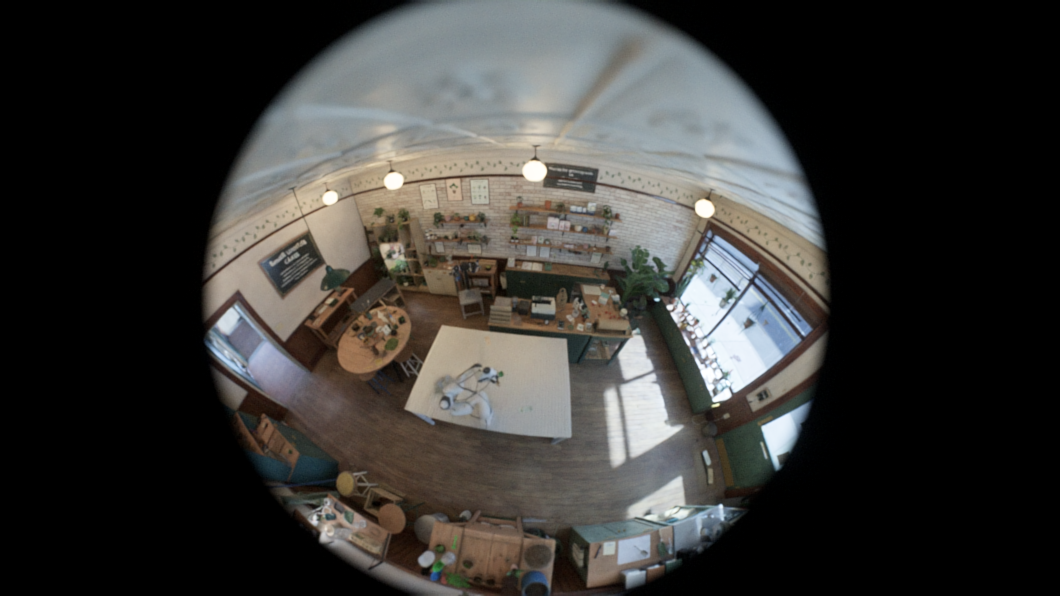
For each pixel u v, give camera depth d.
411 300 4.253
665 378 2.720
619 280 3.678
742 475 0.882
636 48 0.088
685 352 2.650
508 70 0.194
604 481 1.637
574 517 1.325
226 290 0.869
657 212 2.828
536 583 0.450
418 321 3.746
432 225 3.646
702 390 2.039
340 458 1.520
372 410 2.218
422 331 3.546
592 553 0.671
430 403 1.741
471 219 3.316
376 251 3.945
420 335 3.465
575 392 2.684
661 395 2.485
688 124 0.238
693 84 0.107
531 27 0.091
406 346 2.549
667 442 1.874
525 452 2.016
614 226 3.198
